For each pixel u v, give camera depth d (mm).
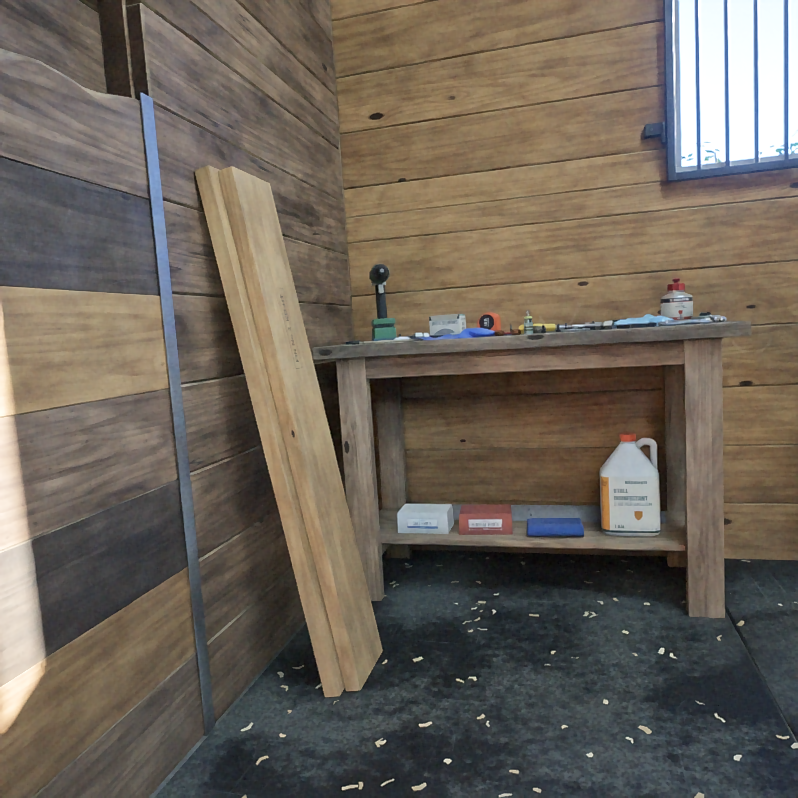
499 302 2209
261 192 1501
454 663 1555
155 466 1224
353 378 1881
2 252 908
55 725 970
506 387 2237
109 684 1084
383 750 1248
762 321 2008
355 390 1883
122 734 1109
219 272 1464
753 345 2022
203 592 1356
